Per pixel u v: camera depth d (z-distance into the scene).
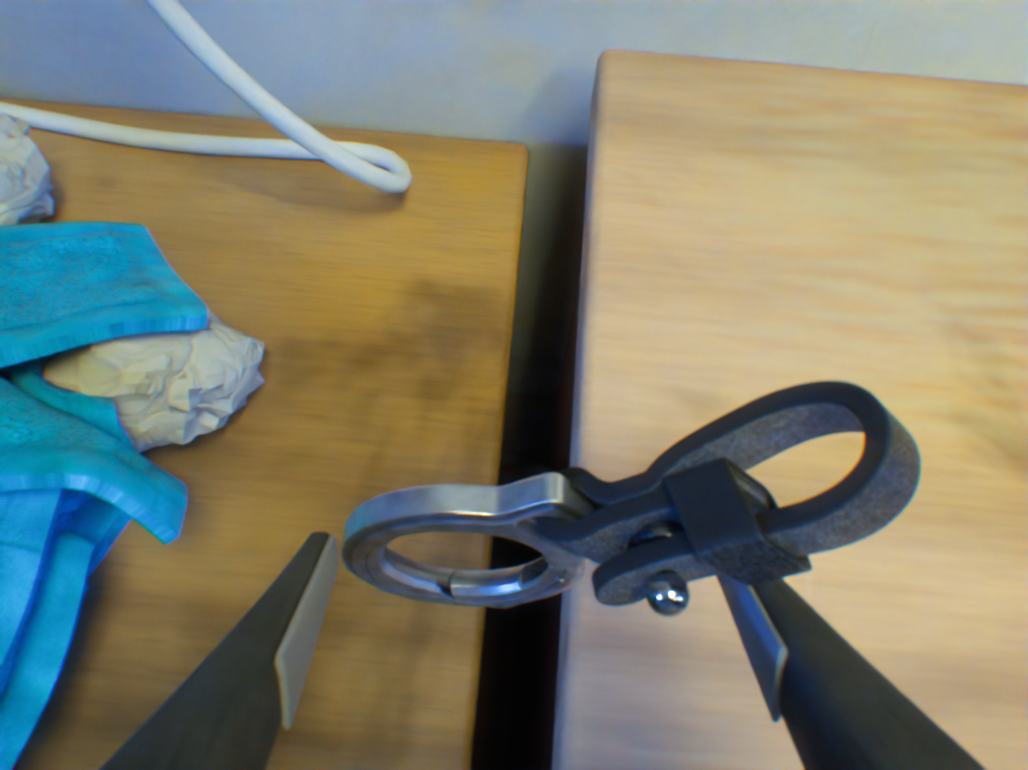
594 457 0.216
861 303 0.239
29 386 0.225
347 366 0.280
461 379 0.279
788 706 0.114
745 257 0.244
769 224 0.249
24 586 0.195
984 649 0.199
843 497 0.107
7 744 0.195
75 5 0.308
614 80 0.271
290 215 0.305
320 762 0.229
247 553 0.252
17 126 0.275
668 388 0.225
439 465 0.266
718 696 0.192
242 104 0.347
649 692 0.192
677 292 0.238
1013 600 0.204
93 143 0.315
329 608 0.247
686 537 0.120
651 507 0.126
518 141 0.353
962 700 0.194
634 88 0.270
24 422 0.200
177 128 0.320
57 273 0.247
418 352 0.283
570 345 0.427
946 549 0.209
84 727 0.231
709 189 0.254
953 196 0.256
